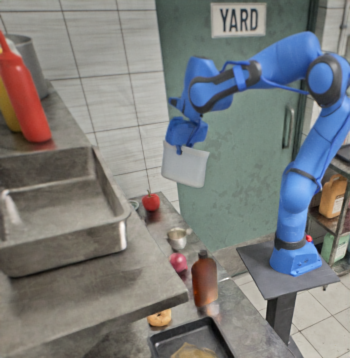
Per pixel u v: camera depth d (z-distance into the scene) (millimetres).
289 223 1269
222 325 1187
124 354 1085
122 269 534
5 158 647
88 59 1350
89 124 1485
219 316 1216
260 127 2047
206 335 1149
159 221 1625
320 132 1050
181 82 1674
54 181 704
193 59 1122
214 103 1095
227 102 1170
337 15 1769
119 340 1123
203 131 1343
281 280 1377
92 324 456
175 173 1357
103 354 1081
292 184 1121
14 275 503
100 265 539
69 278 515
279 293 1323
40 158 673
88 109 1450
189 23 1544
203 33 1597
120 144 1599
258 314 1231
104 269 532
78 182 718
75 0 1231
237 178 2180
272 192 2403
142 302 486
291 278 1388
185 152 1322
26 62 1024
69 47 1299
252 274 1395
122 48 1386
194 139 1324
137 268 537
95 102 1448
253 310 1243
